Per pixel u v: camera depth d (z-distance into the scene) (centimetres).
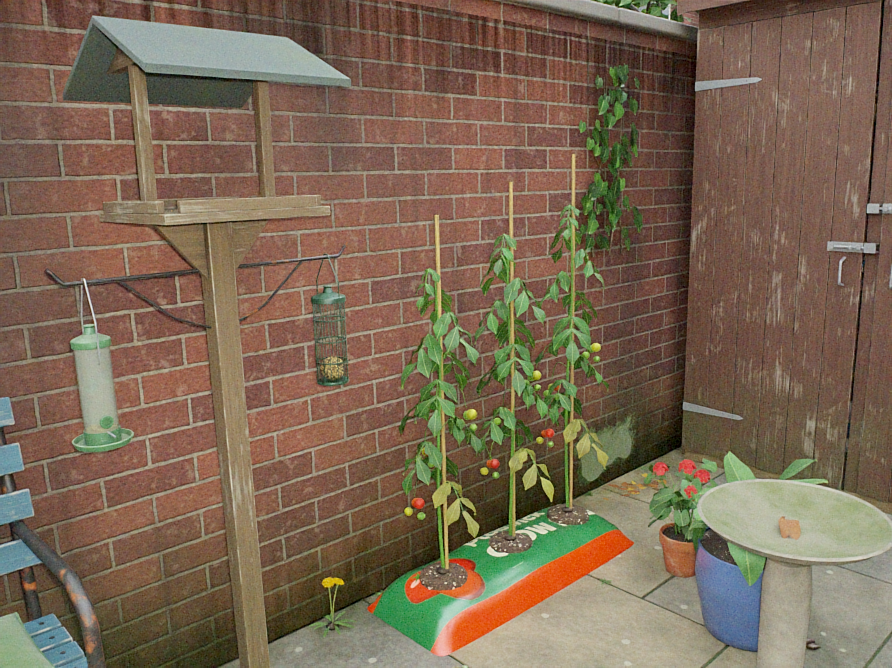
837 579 230.2
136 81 135.7
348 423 215.2
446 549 216.9
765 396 300.2
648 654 197.0
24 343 154.4
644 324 314.1
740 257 298.7
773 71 277.1
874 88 252.9
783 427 296.6
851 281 268.9
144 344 171.8
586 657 196.7
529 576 224.1
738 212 296.3
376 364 219.2
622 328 303.3
